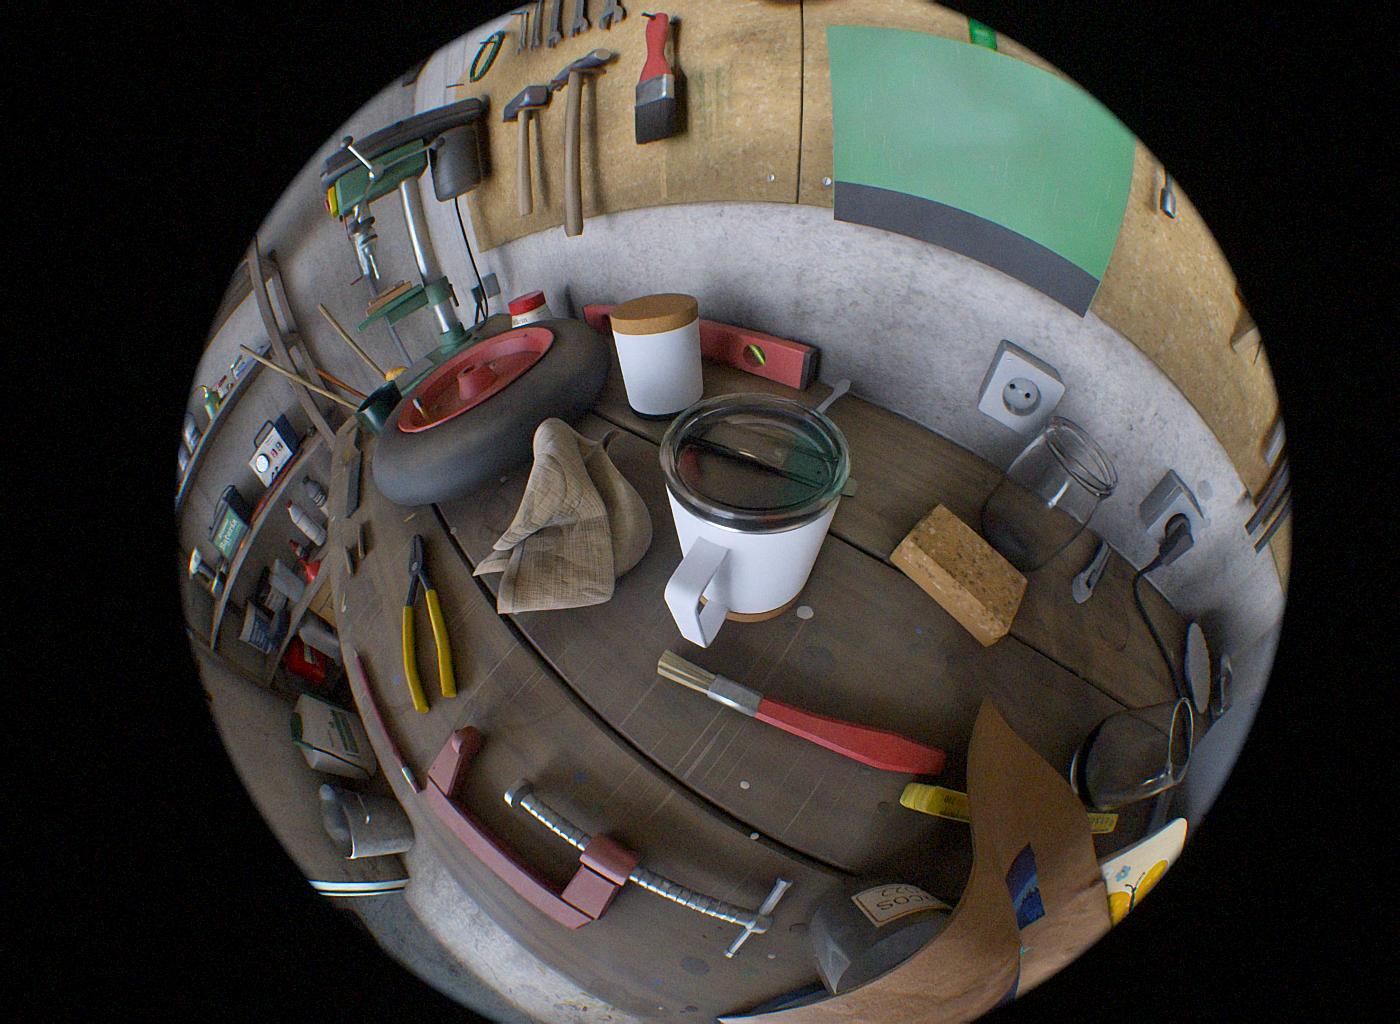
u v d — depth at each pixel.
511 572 0.178
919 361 0.311
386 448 0.234
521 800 0.125
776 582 0.172
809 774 0.160
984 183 0.110
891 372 0.343
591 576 0.197
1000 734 0.140
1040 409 0.217
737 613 0.208
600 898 0.093
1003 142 0.066
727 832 0.138
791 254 0.302
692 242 0.349
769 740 0.174
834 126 0.130
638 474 0.303
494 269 0.620
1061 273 0.124
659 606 0.227
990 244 0.152
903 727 0.172
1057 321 0.177
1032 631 0.201
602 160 0.261
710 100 0.155
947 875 0.100
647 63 0.099
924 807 0.116
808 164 0.192
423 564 0.229
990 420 0.299
